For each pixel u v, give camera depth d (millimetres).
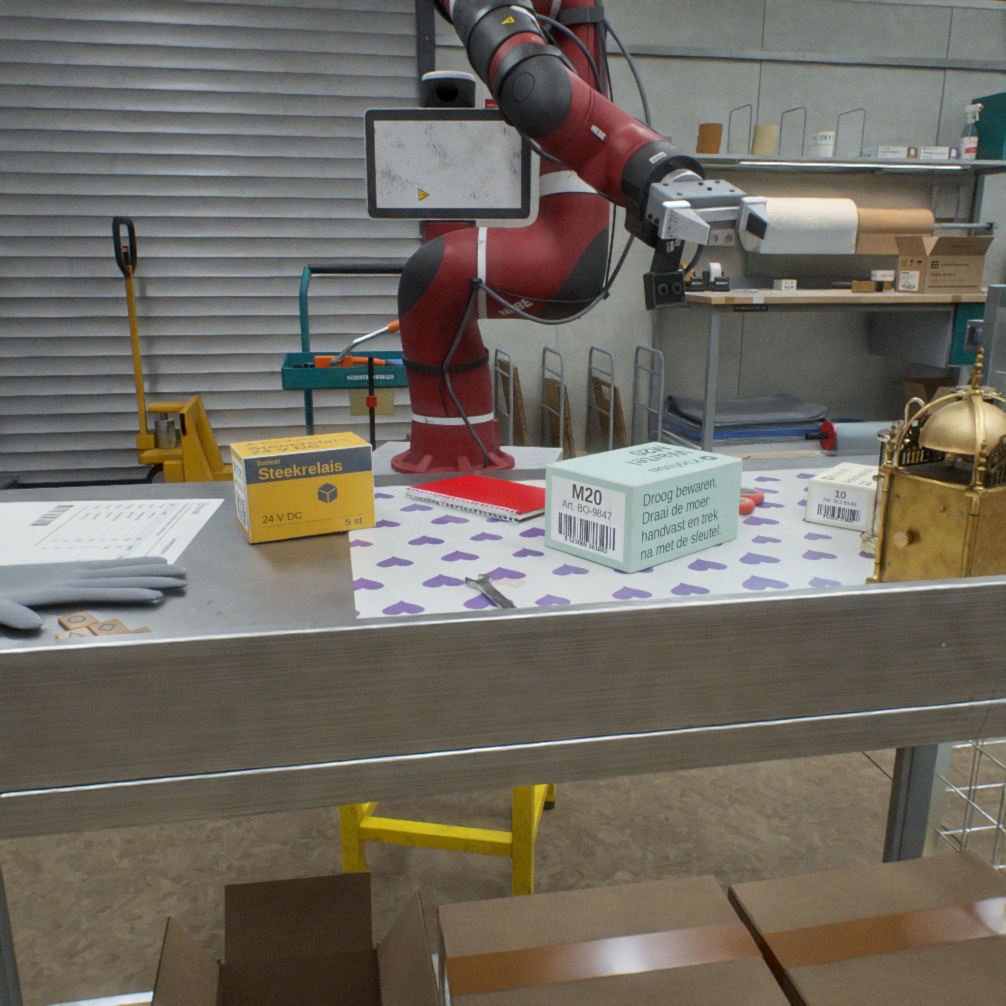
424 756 460
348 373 2129
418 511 879
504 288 1359
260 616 631
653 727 480
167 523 841
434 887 1648
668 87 4478
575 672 463
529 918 964
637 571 715
